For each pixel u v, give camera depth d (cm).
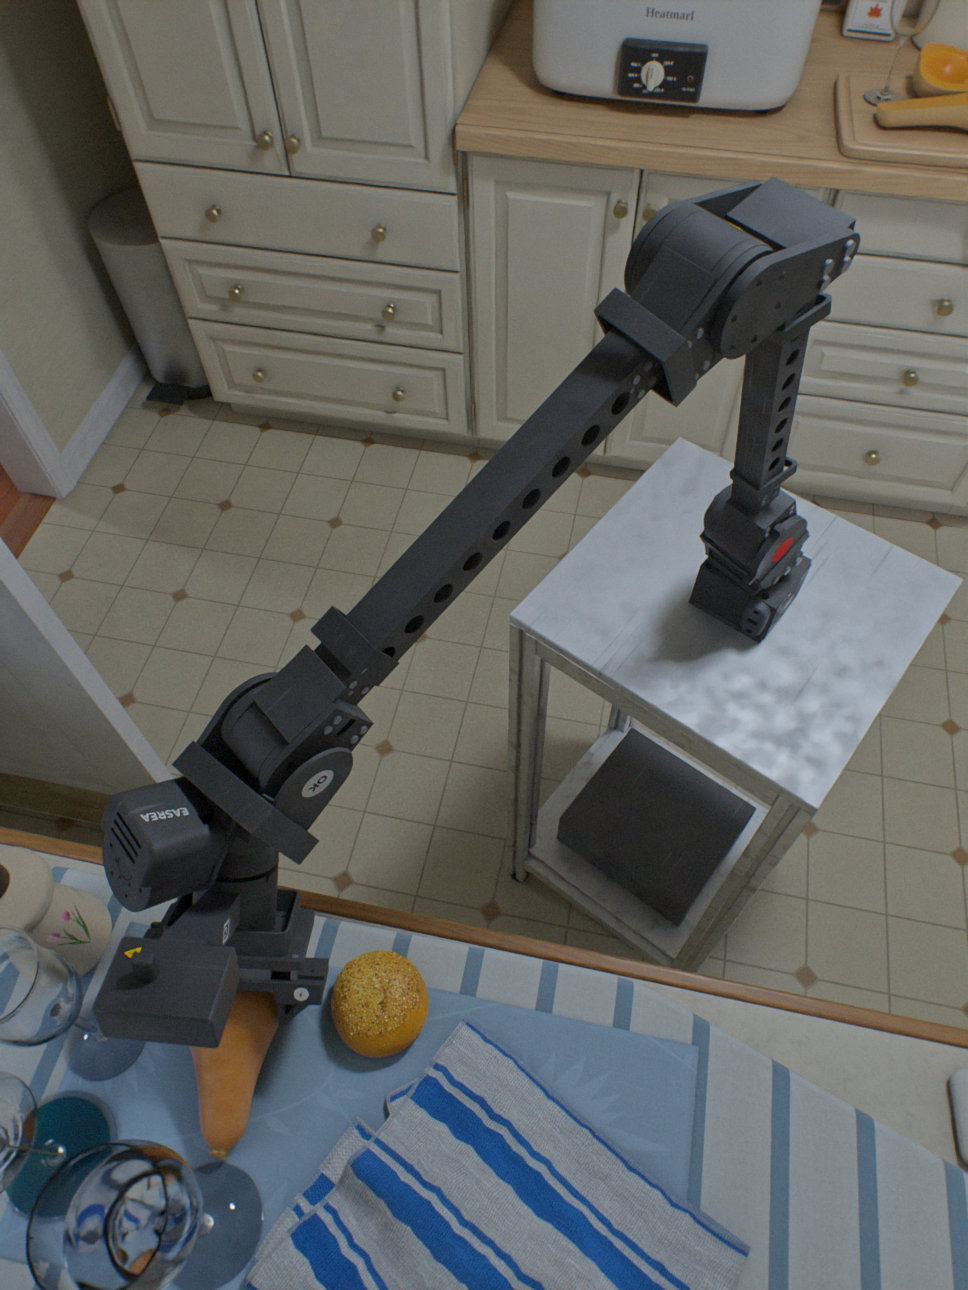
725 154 156.6
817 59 175.8
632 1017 67.8
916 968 167.9
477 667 205.9
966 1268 59.0
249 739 54.5
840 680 98.3
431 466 241.6
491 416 223.3
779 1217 60.7
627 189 169.0
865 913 173.7
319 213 186.7
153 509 233.9
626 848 155.2
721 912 124.7
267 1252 58.0
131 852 52.6
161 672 205.9
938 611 103.4
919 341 182.4
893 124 154.6
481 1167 60.3
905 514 230.6
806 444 210.2
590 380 54.4
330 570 222.1
